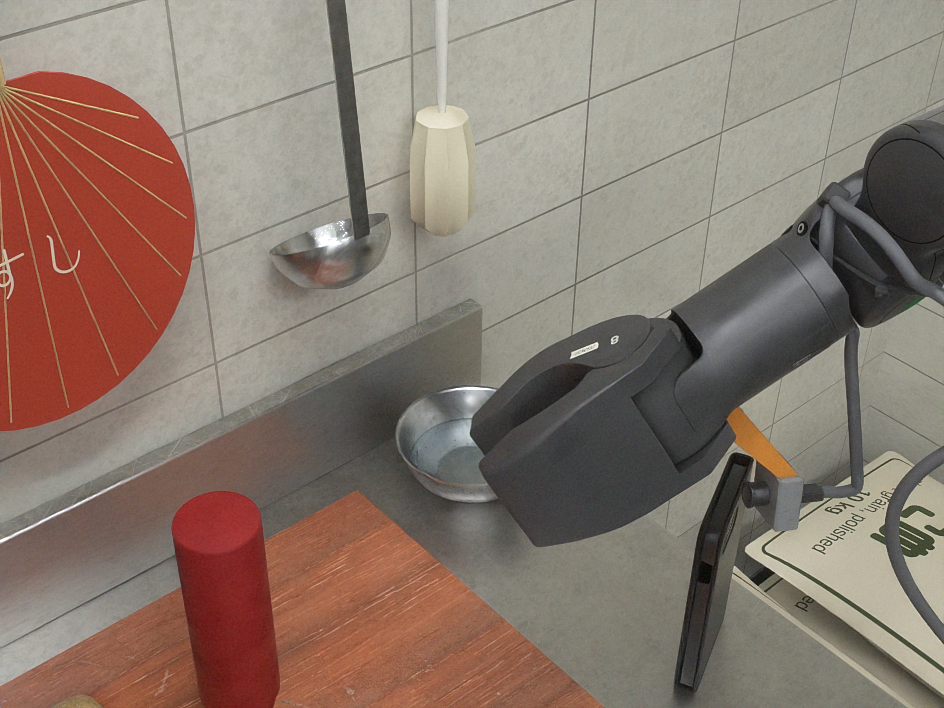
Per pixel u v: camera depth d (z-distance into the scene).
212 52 0.886
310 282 0.957
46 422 0.891
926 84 1.582
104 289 0.871
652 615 1.020
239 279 0.998
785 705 0.954
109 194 0.839
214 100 0.905
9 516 0.959
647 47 1.193
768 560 1.686
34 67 0.805
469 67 1.054
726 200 1.406
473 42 1.044
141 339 0.912
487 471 0.698
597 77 1.166
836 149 1.511
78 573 1.001
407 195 1.077
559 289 1.280
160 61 0.862
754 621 1.017
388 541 1.077
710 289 0.713
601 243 1.290
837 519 1.725
